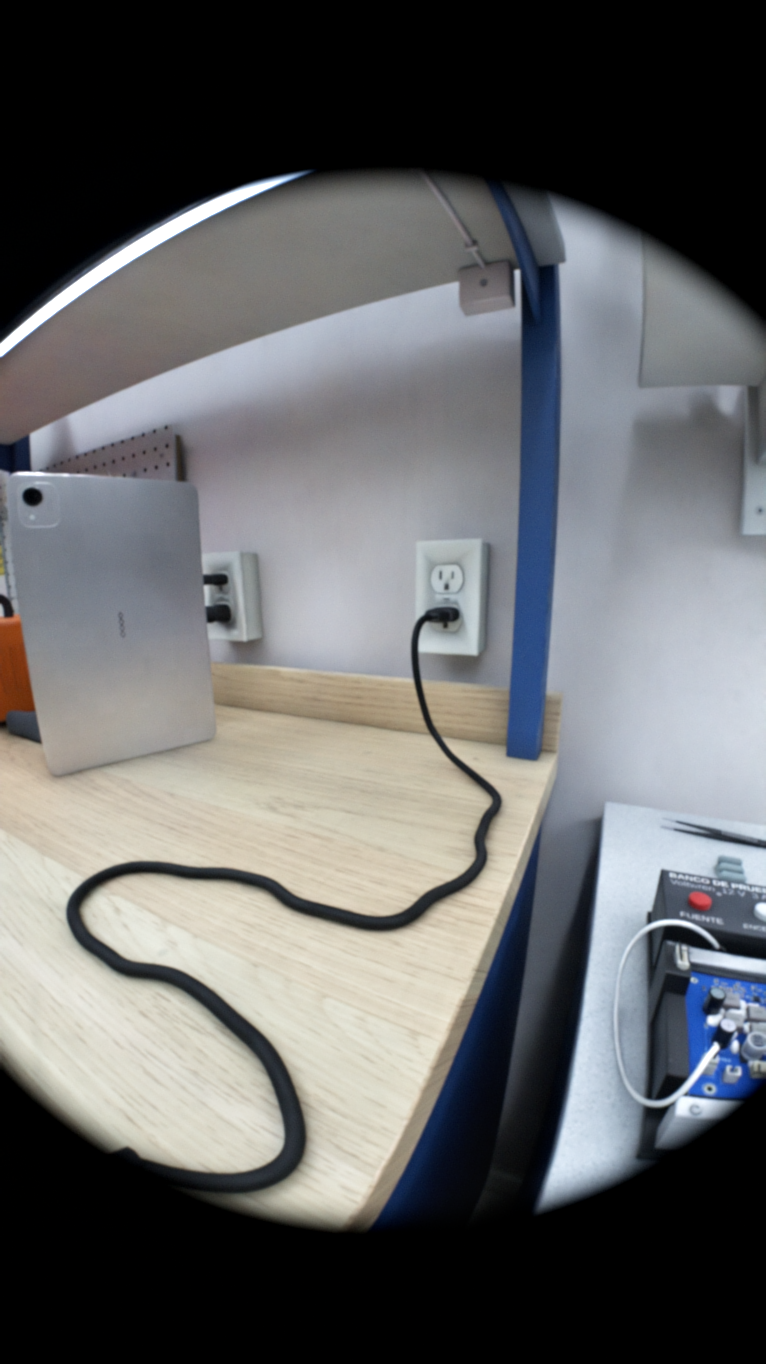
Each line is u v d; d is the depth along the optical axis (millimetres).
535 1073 610
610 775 477
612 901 314
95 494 379
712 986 200
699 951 219
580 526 435
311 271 342
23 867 268
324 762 441
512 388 429
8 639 540
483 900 248
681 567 405
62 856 282
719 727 420
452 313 433
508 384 430
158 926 226
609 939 278
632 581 426
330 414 517
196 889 257
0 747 479
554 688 482
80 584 388
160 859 285
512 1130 658
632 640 438
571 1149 159
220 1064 155
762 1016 174
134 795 372
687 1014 188
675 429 379
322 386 513
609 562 431
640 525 411
